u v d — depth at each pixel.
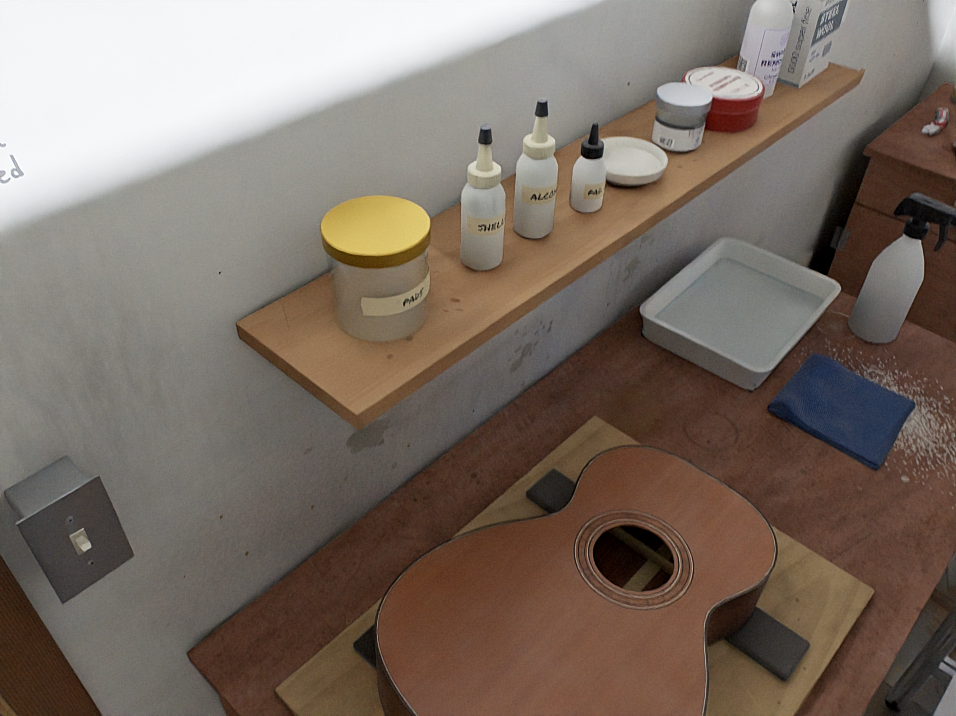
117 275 0.641
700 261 1.441
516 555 0.889
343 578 1.004
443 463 1.146
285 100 0.681
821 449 1.182
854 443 1.182
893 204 1.938
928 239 1.920
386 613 0.827
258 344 0.729
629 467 0.996
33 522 0.633
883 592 1.004
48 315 0.612
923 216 1.225
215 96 0.630
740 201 1.598
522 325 1.174
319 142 0.731
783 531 1.071
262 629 0.949
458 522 1.071
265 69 0.652
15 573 0.703
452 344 0.726
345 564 1.019
